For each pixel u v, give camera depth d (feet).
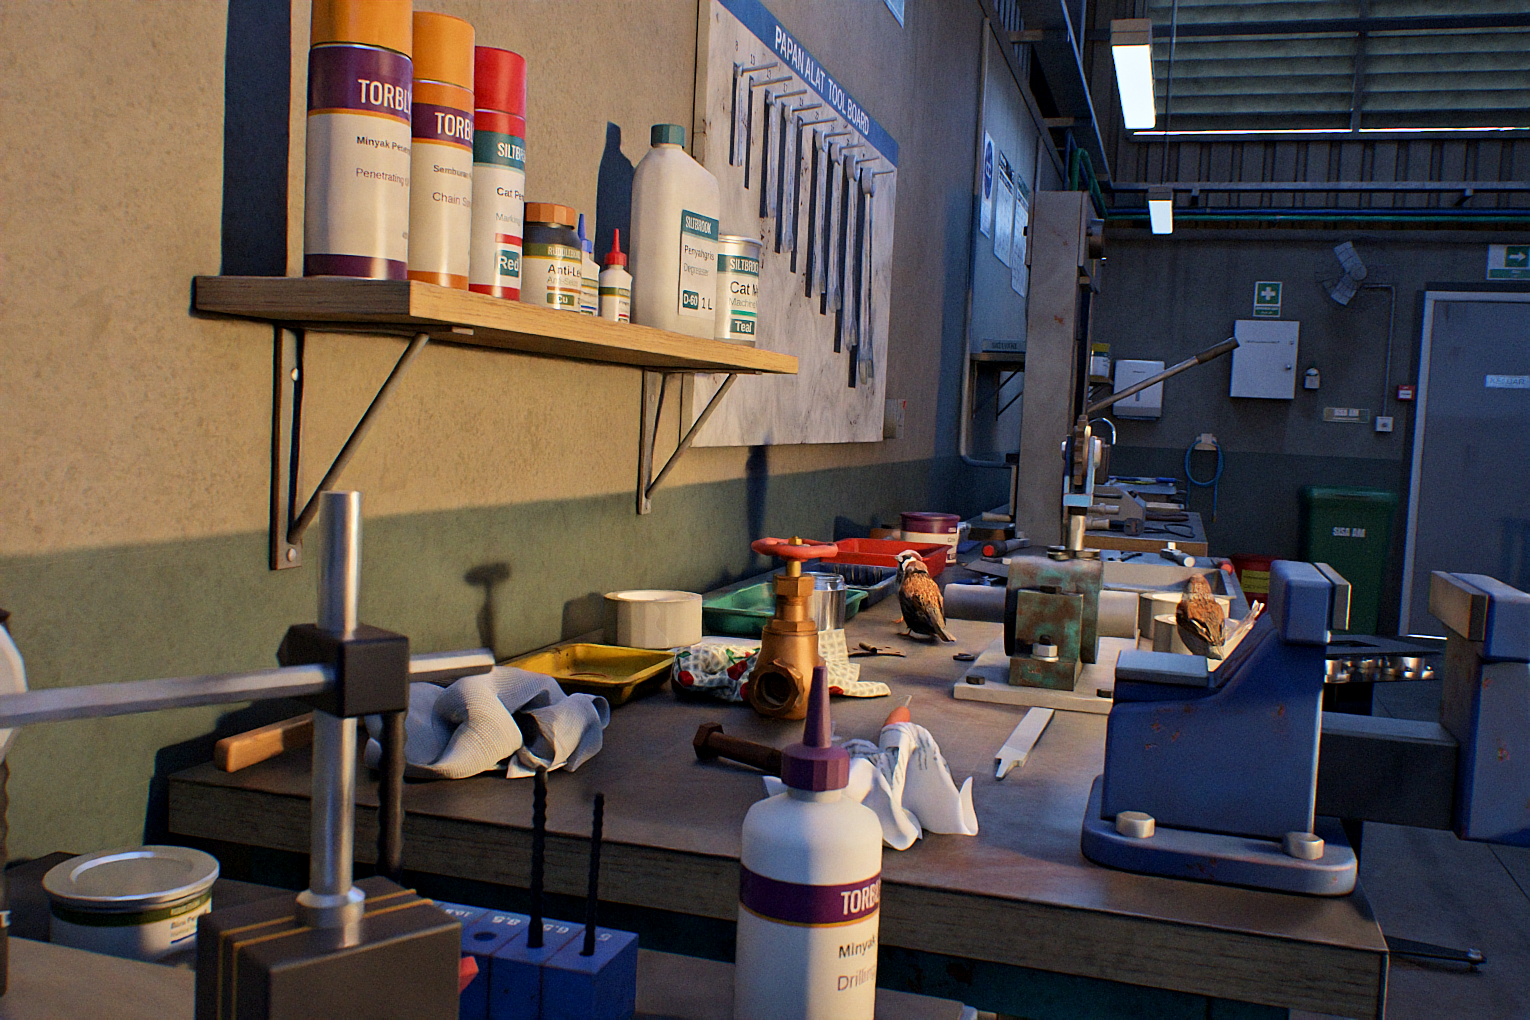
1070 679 4.071
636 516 5.439
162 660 2.916
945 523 7.727
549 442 4.643
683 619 4.679
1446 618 2.625
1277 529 27.623
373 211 2.941
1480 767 2.486
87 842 2.744
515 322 3.216
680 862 2.578
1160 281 28.022
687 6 5.614
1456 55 26.984
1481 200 27.005
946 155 11.632
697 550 6.166
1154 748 2.633
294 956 1.233
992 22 13.536
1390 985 9.613
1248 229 27.476
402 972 1.298
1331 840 2.611
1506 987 9.675
